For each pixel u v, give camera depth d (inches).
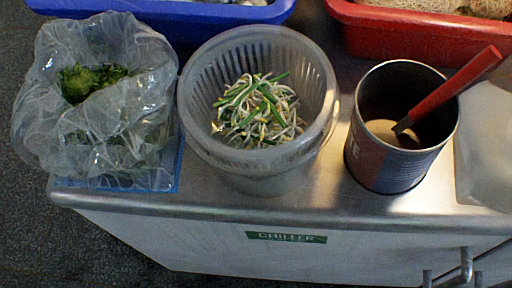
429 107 15.93
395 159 15.48
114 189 19.93
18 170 51.22
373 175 17.49
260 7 18.03
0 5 65.34
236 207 19.26
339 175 19.49
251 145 17.50
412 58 20.94
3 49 60.73
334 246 23.95
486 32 16.74
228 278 43.82
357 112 15.47
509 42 16.97
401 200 18.74
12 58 59.69
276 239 23.43
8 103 56.03
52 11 19.40
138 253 45.61
